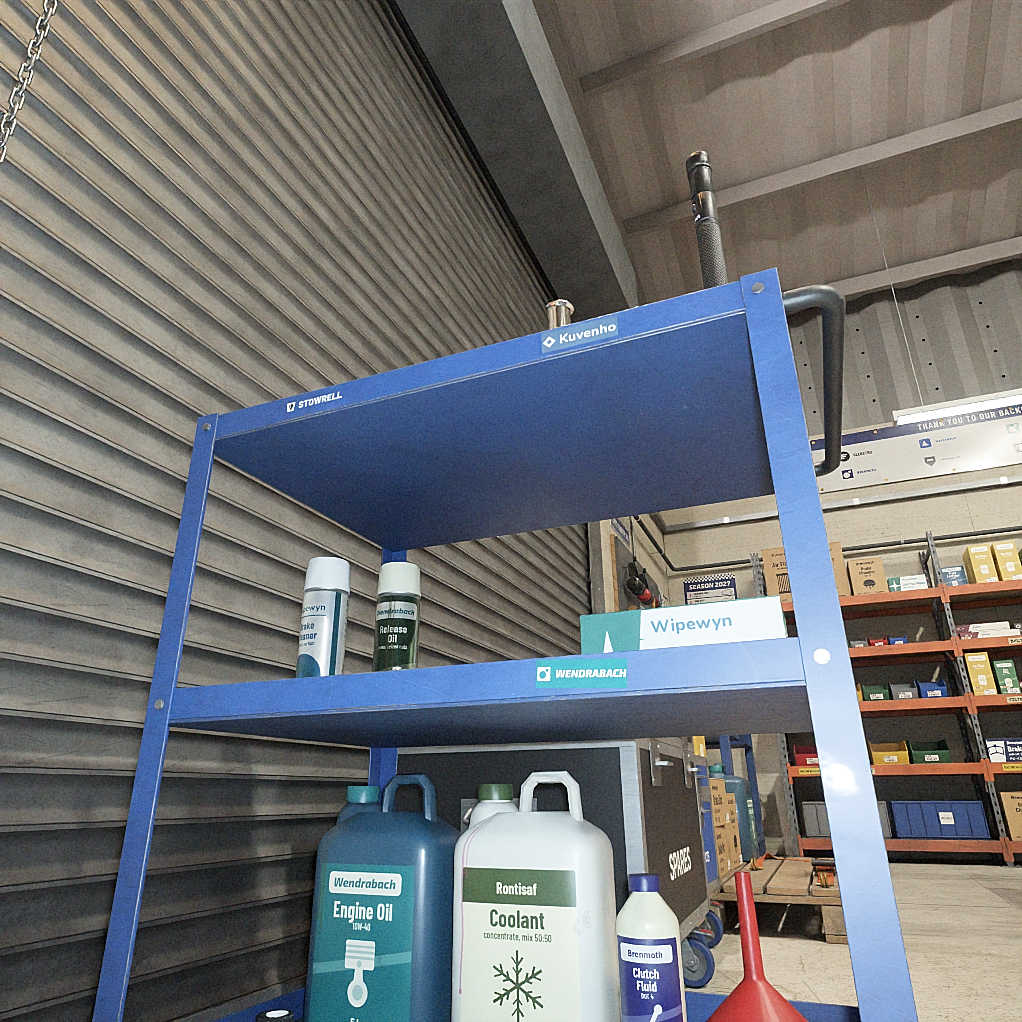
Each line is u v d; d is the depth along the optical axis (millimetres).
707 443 955
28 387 1153
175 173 1534
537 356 777
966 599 5063
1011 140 5164
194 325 1516
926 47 4753
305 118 2049
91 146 1325
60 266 1241
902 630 5257
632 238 6072
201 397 1503
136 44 1468
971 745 4856
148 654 1285
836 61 4867
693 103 5168
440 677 689
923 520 5460
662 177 5631
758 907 2770
